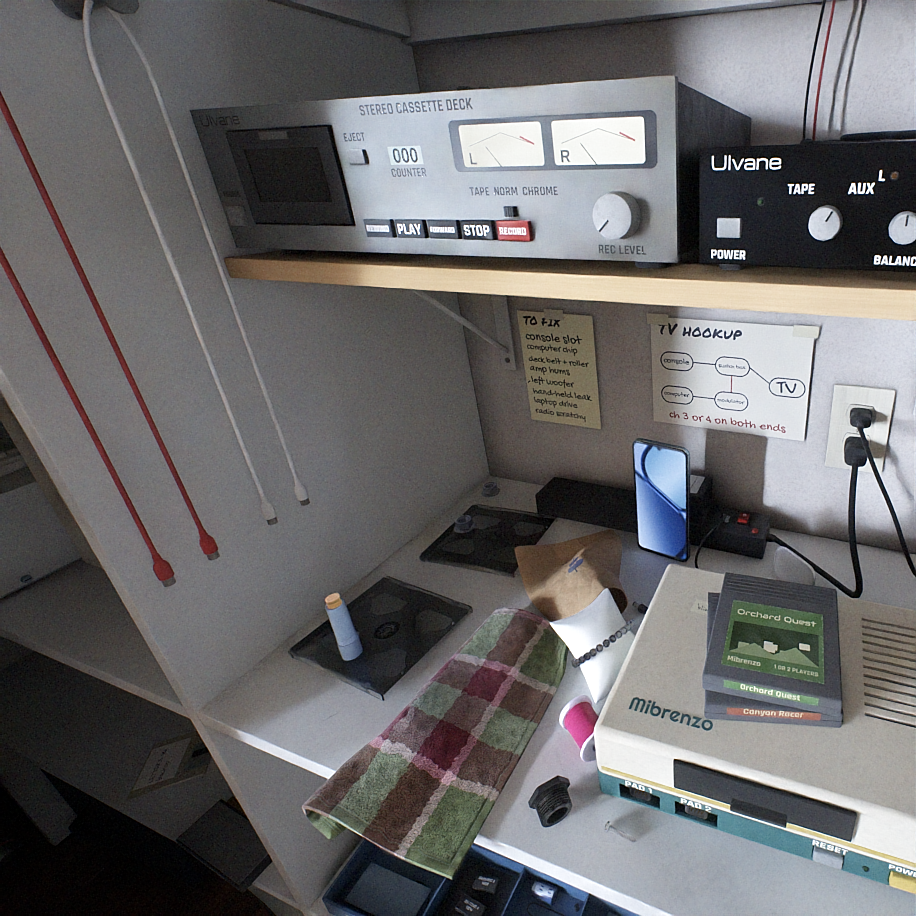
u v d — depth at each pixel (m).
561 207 0.368
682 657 0.458
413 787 0.428
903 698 0.420
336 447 0.617
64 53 0.375
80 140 0.388
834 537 0.735
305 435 0.580
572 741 0.476
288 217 0.443
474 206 0.388
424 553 0.702
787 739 0.391
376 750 0.446
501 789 0.437
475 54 0.632
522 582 0.663
